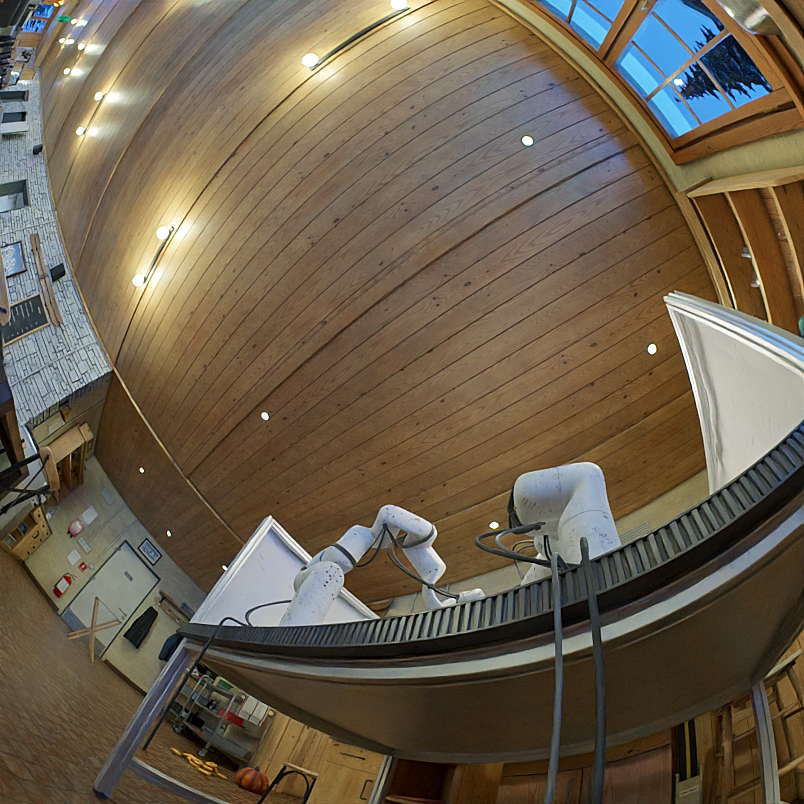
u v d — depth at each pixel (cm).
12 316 152.8
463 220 161.6
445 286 182.2
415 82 126.3
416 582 297.4
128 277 226.6
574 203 143.4
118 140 158.2
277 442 259.4
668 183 114.7
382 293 189.6
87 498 354.1
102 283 237.9
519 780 67.4
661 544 22.3
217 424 269.6
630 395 180.9
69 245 227.5
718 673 32.7
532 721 47.8
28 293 176.3
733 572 16.1
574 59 91.1
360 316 201.1
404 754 93.4
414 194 161.9
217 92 137.3
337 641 38.2
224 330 226.6
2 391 52.2
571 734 54.8
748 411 45.4
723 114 38.1
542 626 26.2
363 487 258.0
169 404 277.3
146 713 42.7
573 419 197.4
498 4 77.6
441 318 190.8
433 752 88.7
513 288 173.8
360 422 233.1
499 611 28.9
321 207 174.8
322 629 42.0
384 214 170.5
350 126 147.2
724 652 28.3
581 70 94.6
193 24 89.3
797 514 12.8
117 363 278.3
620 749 56.0
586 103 108.9
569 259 158.3
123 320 250.0
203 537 369.0
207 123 151.9
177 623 388.4
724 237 86.2
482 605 31.2
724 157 58.3
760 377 37.1
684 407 172.4
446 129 139.5
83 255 228.6
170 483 337.0
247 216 184.9
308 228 182.2
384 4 91.2
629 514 215.1
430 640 30.7
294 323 212.2
